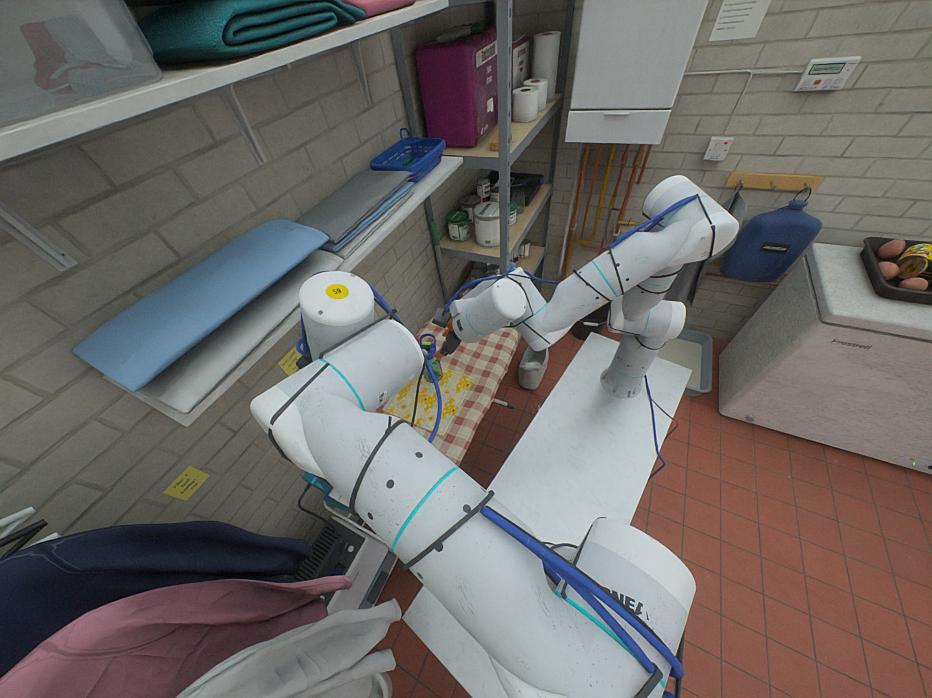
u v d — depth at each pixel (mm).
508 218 1344
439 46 1058
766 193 1538
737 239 1632
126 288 639
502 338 1265
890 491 1538
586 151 1671
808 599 1336
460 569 266
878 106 1220
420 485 300
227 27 461
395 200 921
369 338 422
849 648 1239
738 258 1661
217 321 560
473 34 1101
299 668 432
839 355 1304
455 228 1573
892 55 1130
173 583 543
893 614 1283
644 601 268
